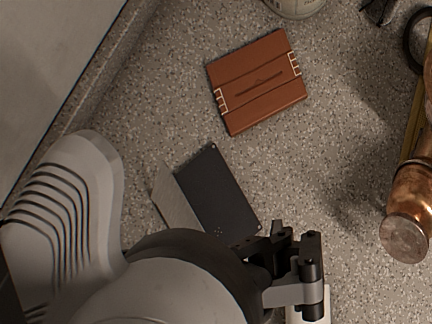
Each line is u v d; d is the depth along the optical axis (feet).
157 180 2.178
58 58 1.990
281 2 2.360
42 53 1.887
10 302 0.658
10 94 1.824
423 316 2.497
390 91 2.566
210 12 2.431
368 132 2.526
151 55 2.362
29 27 1.759
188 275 0.768
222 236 2.327
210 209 2.327
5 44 1.688
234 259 0.928
